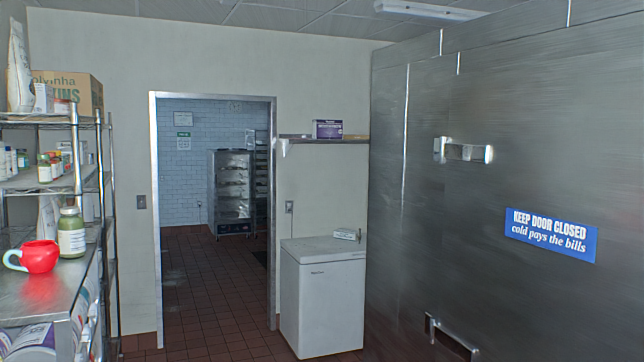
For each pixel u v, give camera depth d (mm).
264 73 3668
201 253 6319
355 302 3531
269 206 3879
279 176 3830
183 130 7174
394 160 2004
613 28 1054
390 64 2010
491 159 1421
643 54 979
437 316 1740
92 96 2519
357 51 3944
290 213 3911
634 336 1017
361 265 3507
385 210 2095
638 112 993
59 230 1457
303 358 3425
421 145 1804
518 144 1316
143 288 3537
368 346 2307
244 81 3617
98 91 2858
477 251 1495
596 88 1083
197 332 3927
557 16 1194
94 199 3324
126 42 3267
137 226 3460
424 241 1806
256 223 7292
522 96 1296
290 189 3882
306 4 2848
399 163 1966
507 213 1364
